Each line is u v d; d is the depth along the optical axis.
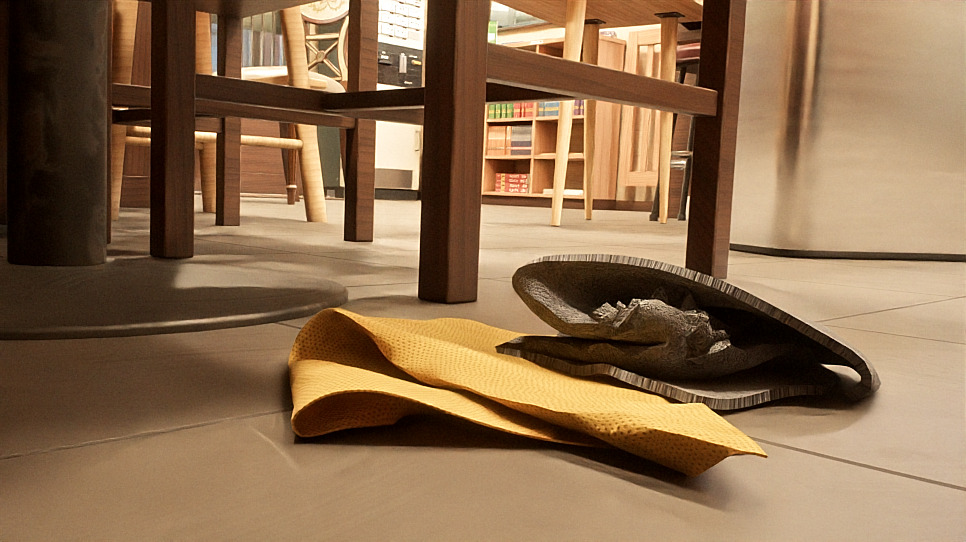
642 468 0.262
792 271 1.037
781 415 0.335
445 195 0.612
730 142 0.883
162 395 0.327
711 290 0.355
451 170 0.607
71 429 0.279
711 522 0.221
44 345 0.413
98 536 0.197
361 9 1.240
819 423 0.325
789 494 0.245
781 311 0.348
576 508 0.226
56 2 0.557
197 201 3.175
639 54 4.970
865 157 1.297
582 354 0.371
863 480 0.260
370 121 1.265
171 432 0.280
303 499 0.225
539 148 5.186
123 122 1.418
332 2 3.706
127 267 0.587
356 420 0.284
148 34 2.252
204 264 0.703
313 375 0.301
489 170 5.473
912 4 1.293
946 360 0.470
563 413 0.273
